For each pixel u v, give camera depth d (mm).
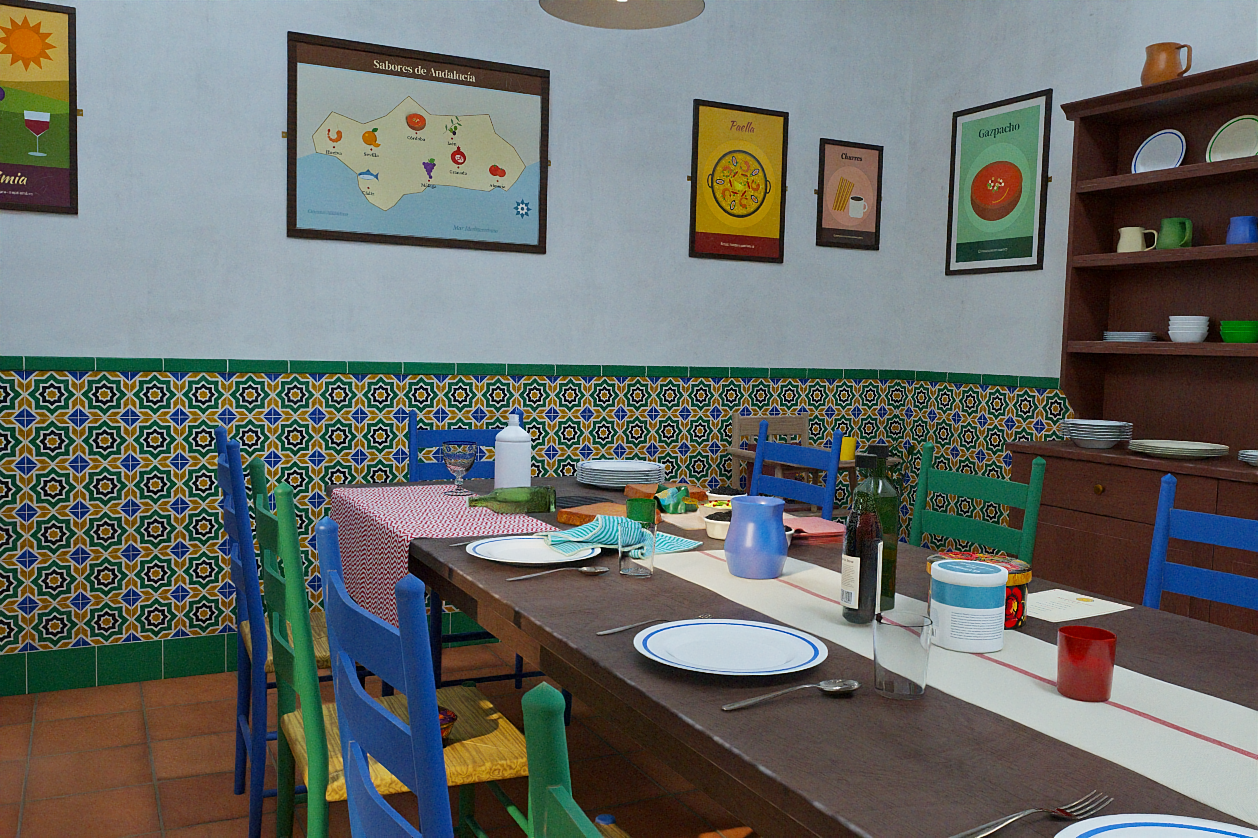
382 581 2406
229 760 2927
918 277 4819
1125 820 928
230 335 3617
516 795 2750
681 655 1431
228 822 2556
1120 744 1157
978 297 4497
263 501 1986
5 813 2573
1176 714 1260
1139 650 1532
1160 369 3700
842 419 4805
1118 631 1634
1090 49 3985
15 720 3182
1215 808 1000
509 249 4024
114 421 3468
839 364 4787
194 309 3560
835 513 4124
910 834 930
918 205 4815
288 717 2012
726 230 4457
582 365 4198
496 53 3961
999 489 2509
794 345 4668
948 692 1318
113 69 3398
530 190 4053
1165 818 933
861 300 4815
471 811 2236
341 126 3721
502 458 2751
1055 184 4135
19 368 3329
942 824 952
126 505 3503
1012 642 1553
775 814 1147
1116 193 3749
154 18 3440
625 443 4318
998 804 997
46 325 3369
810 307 4691
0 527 3345
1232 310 3466
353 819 1394
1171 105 3522
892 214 4857
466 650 4018
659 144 4295
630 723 1453
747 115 4460
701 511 2513
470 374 3993
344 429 3805
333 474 3800
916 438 4826
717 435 4513
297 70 3641
